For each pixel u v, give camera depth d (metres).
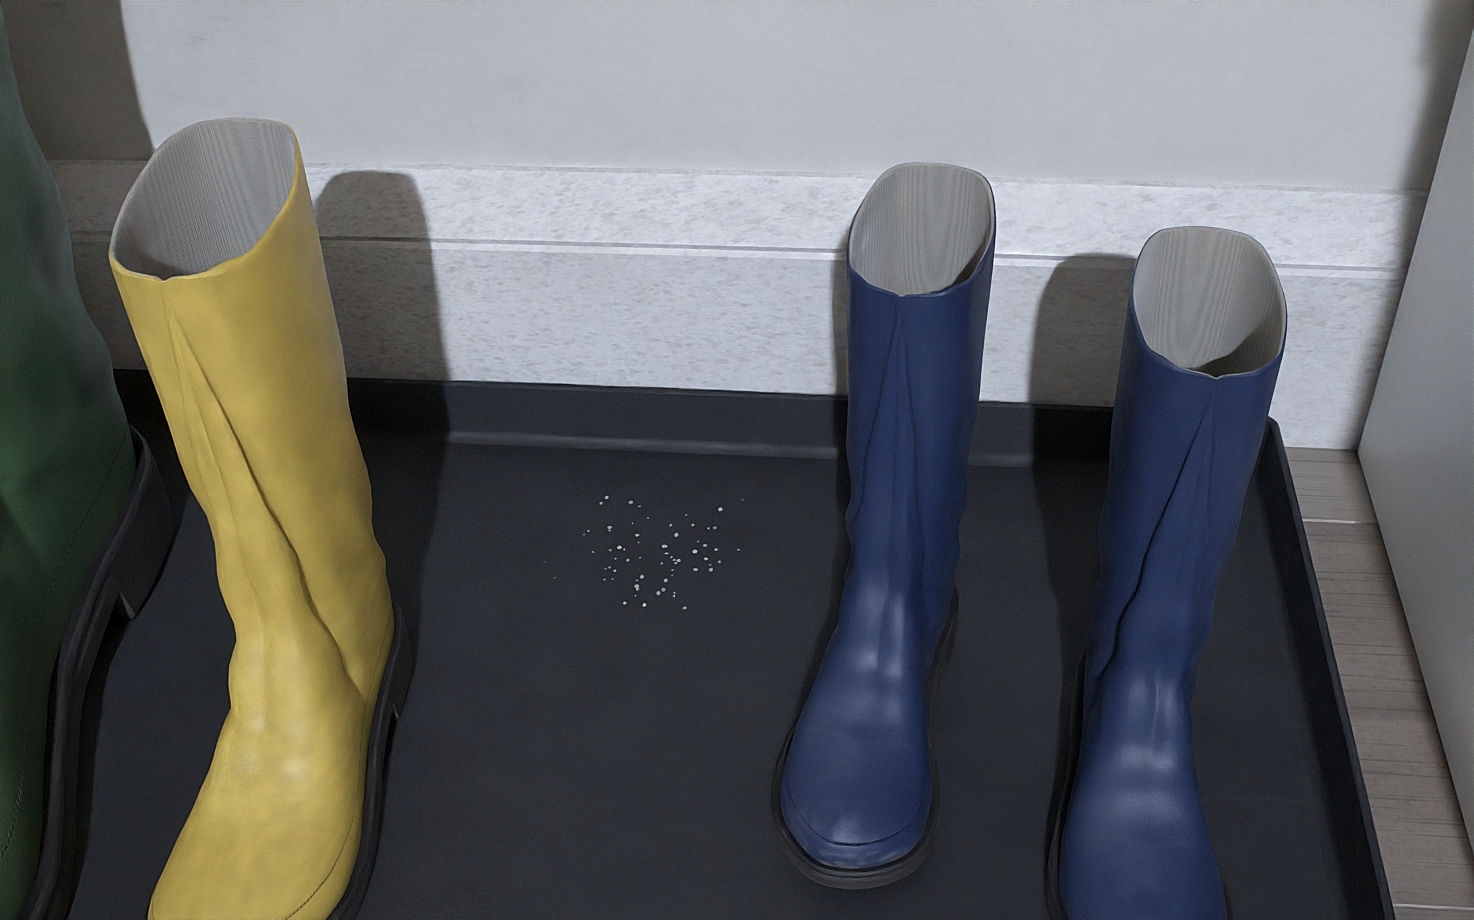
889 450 0.469
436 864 0.503
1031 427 0.632
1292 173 0.582
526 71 0.594
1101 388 0.640
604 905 0.488
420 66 0.598
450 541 0.621
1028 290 0.614
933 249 0.490
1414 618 0.558
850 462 0.491
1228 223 0.589
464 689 0.561
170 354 0.423
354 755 0.502
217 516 0.458
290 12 0.589
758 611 0.584
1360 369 0.618
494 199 0.624
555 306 0.647
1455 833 0.496
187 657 0.578
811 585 0.593
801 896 0.488
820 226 0.611
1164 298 0.453
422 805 0.521
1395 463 0.588
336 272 0.649
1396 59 0.548
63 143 0.640
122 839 0.515
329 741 0.490
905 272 0.496
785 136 0.599
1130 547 0.449
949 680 0.553
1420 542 0.555
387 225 0.634
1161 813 0.466
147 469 0.605
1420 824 0.499
